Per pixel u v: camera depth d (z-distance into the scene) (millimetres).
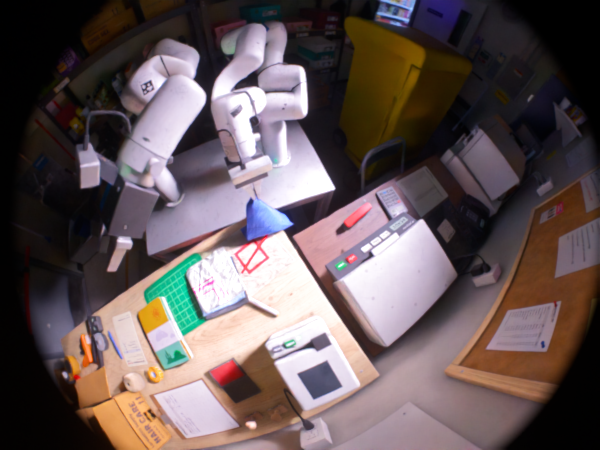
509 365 169
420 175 986
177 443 306
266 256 635
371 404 389
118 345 440
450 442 116
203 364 485
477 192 930
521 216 629
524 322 217
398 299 587
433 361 408
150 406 362
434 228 872
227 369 479
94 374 270
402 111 1067
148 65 164
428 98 1046
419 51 669
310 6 1155
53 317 568
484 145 750
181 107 185
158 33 725
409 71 822
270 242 652
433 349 464
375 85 1121
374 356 658
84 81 544
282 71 518
